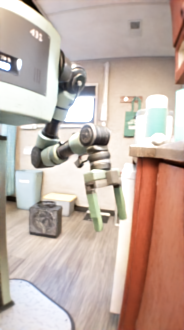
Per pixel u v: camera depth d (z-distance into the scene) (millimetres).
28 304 617
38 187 2471
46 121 449
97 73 2288
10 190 2543
